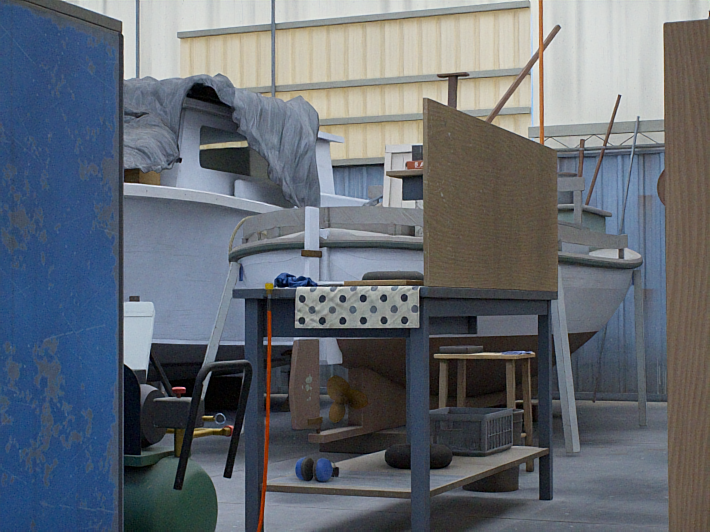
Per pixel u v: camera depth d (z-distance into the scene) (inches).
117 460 125.77
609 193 502.37
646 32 499.85
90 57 122.73
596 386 482.94
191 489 138.77
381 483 192.03
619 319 498.73
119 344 126.42
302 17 552.43
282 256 301.64
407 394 250.42
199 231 384.69
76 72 120.70
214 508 142.82
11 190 112.00
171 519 136.35
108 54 125.41
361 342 299.24
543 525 212.28
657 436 358.97
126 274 367.43
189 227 380.41
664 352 492.30
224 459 307.73
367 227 307.96
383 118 532.19
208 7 568.26
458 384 287.68
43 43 116.31
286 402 454.77
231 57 561.01
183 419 139.57
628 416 425.79
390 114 533.96
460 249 193.97
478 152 202.22
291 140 420.30
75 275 120.10
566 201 409.00
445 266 187.99
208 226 387.17
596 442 343.52
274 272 304.15
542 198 234.42
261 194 415.60
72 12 120.34
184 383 475.10
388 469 209.00
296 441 349.12
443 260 187.27
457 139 193.49
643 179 496.98
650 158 496.98
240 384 465.87
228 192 406.48
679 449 71.98
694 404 71.74
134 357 356.85
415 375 183.09
